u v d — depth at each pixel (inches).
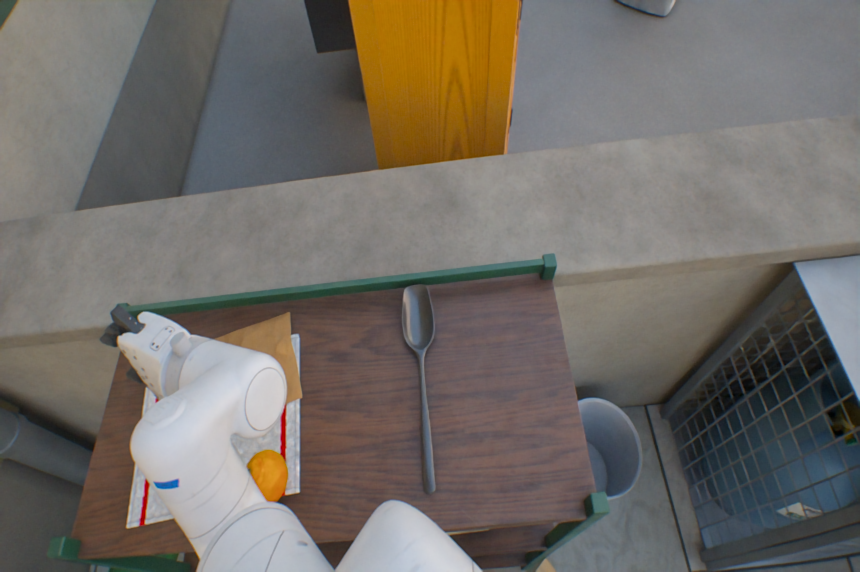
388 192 40.86
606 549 55.41
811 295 34.62
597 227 37.13
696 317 44.11
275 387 18.61
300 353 33.22
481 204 39.28
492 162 41.31
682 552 54.49
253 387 17.63
